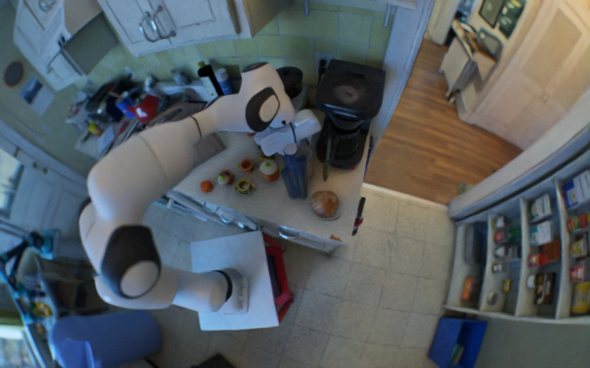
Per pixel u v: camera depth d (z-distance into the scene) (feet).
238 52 2.408
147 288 0.731
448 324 3.420
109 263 0.580
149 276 0.724
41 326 1.836
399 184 5.492
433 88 6.947
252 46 2.268
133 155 0.698
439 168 5.554
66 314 3.891
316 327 4.303
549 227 1.598
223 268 2.727
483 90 4.608
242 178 2.460
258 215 2.394
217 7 0.955
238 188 2.411
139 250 0.691
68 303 3.275
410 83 7.092
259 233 2.884
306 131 1.967
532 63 2.472
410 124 6.265
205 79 2.637
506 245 3.030
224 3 0.919
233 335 4.336
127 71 3.085
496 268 2.762
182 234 5.501
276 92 1.462
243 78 1.327
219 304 1.514
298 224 2.312
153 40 1.164
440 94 6.796
